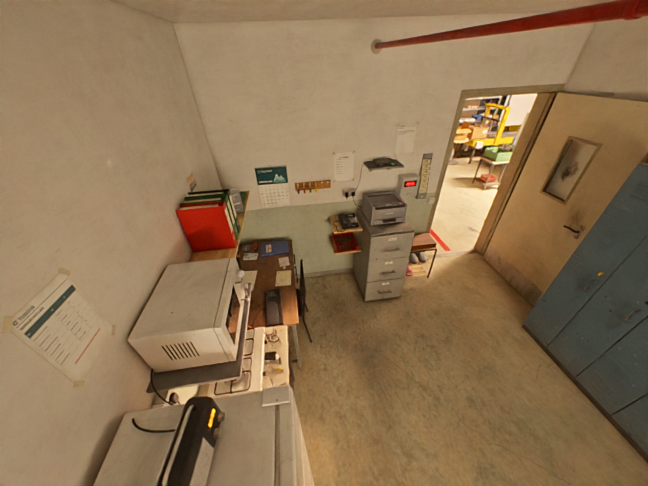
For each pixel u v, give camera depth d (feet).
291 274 8.184
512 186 10.195
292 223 9.746
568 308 7.323
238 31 6.269
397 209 8.373
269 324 6.595
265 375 5.260
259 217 9.393
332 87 7.256
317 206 9.461
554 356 8.006
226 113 7.268
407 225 8.599
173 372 3.761
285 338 6.083
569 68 7.856
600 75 7.231
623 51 6.705
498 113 33.554
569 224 8.163
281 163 8.330
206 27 6.146
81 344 2.644
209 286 3.933
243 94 7.055
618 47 6.793
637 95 6.532
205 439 2.402
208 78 6.735
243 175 8.388
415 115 8.030
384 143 8.417
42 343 2.263
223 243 5.564
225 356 3.721
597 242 6.435
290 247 9.369
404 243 8.568
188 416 2.353
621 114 6.625
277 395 3.011
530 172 9.293
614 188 6.930
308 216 9.662
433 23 6.719
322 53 6.761
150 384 3.632
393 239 8.384
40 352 2.238
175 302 3.693
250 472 2.488
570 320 7.333
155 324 3.391
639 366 5.900
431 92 7.701
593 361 6.843
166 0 3.887
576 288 7.049
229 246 5.633
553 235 8.710
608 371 6.523
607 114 6.909
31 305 2.208
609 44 6.968
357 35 6.641
